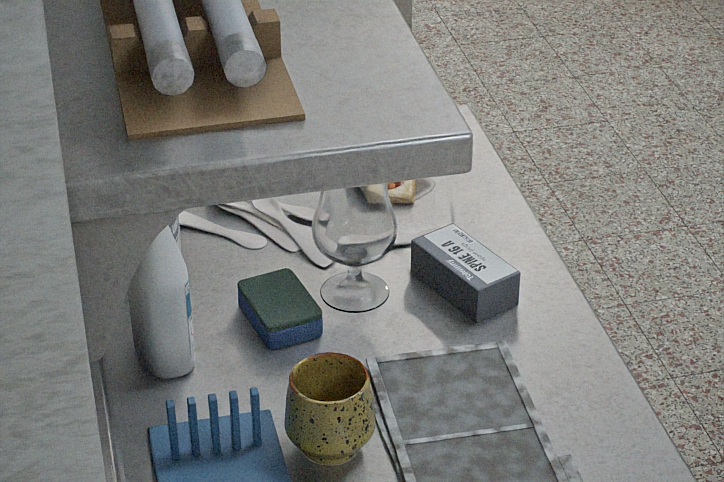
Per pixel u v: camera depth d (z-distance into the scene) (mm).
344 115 919
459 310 1618
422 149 899
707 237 3347
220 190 881
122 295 1041
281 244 1717
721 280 3207
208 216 1774
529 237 1737
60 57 986
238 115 911
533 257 1702
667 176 3566
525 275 1673
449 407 1471
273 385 1512
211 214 1778
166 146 888
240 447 1416
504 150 3667
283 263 1693
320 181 894
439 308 1621
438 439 1430
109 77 962
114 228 1009
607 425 1460
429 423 1451
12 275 718
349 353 1556
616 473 1402
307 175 890
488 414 1462
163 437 1433
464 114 1981
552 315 1610
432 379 1507
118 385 1511
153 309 1467
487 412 1465
